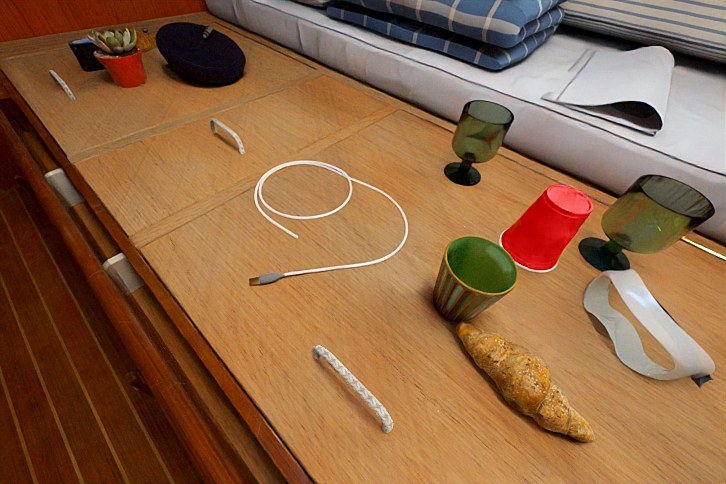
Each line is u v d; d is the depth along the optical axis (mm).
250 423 317
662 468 314
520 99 641
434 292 420
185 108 741
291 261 458
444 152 684
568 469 308
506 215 557
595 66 761
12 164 1113
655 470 312
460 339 393
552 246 440
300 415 325
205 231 486
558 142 626
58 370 747
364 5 809
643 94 557
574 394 357
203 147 639
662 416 347
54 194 431
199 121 707
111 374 749
